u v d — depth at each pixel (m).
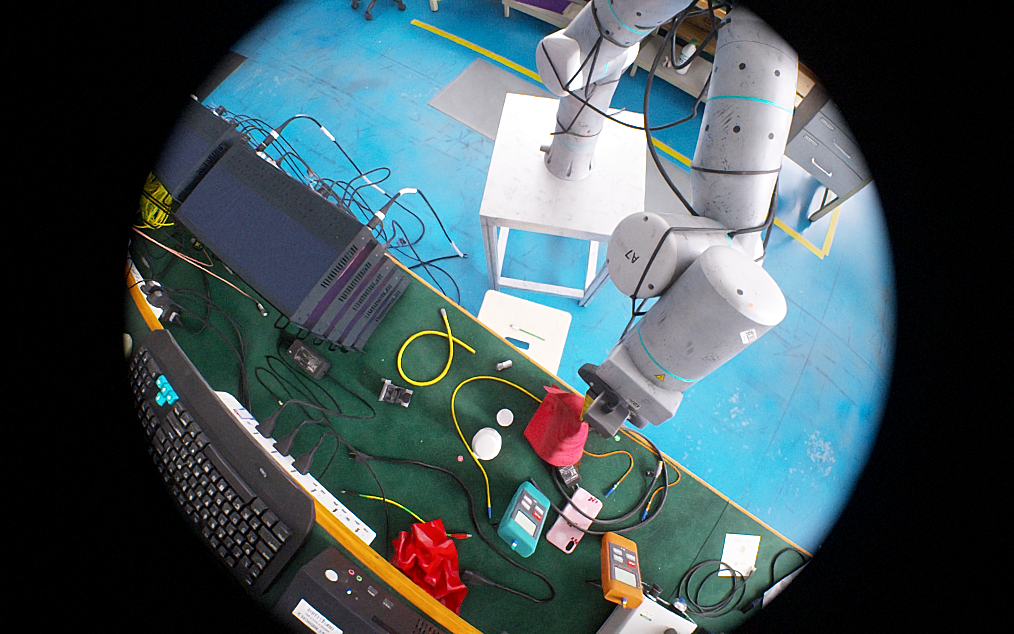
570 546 0.763
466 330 0.895
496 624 0.715
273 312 0.904
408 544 0.735
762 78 0.310
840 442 1.467
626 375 0.375
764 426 1.497
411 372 0.866
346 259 0.643
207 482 0.417
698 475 1.445
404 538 0.728
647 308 1.641
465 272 1.683
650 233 0.353
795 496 1.408
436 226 1.746
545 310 1.174
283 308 0.592
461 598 0.706
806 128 1.368
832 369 1.564
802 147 1.460
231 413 0.464
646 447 0.820
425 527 0.754
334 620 0.329
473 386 0.858
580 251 1.715
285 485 0.436
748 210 0.375
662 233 0.342
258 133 1.919
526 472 0.807
